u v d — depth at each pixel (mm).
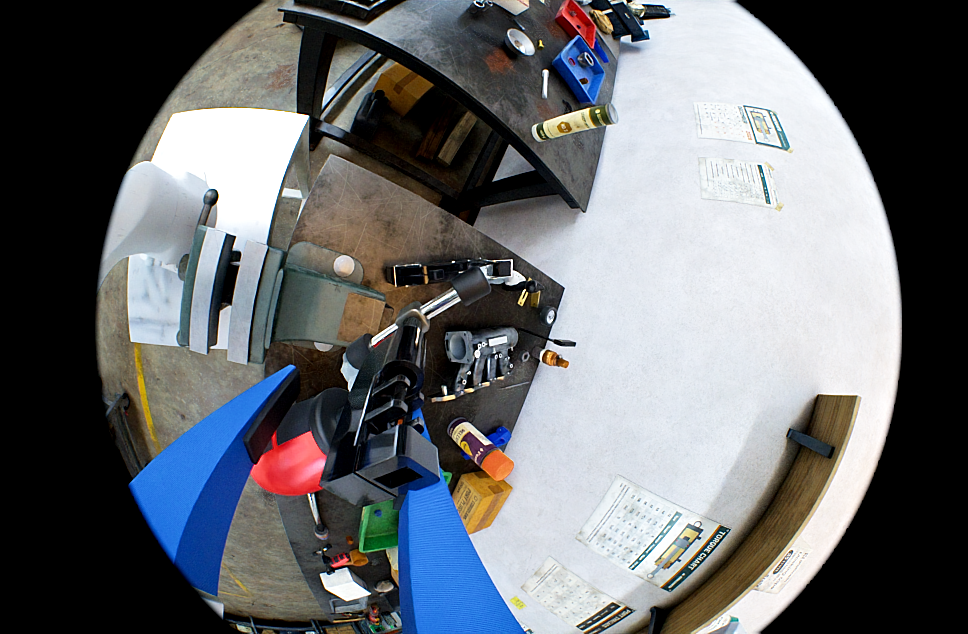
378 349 86
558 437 732
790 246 297
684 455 450
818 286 224
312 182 789
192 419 477
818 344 219
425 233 424
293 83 447
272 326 174
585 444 661
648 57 621
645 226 659
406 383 61
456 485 678
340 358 372
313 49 179
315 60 224
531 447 792
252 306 148
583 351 745
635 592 346
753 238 394
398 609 496
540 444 770
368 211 341
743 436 347
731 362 421
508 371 631
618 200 743
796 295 288
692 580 251
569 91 554
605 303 724
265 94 371
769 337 347
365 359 84
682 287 554
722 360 441
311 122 530
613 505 534
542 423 787
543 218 990
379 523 495
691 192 544
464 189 1217
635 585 362
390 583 556
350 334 291
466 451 528
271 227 281
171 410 355
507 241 1124
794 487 147
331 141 764
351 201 315
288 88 446
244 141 162
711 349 469
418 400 64
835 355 164
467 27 269
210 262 105
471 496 625
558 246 903
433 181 1066
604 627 315
